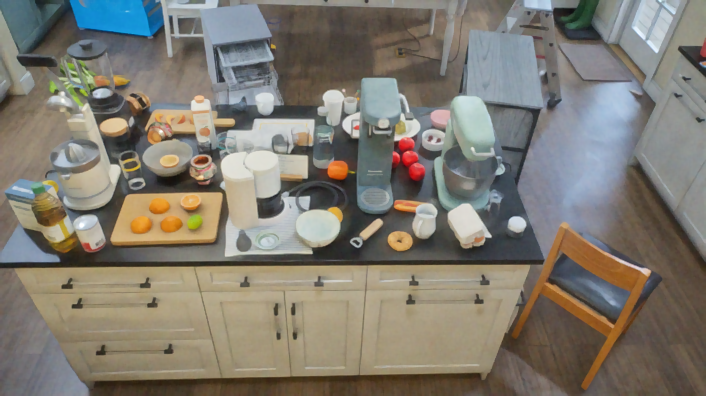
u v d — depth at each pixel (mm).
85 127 1976
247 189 1867
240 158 1906
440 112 2565
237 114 2546
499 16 5796
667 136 3492
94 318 2099
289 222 2027
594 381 2622
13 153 3689
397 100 1868
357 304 2113
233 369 2383
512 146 3022
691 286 3102
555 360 2697
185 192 2124
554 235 3355
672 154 3441
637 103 4586
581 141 4128
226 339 2227
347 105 2565
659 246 3329
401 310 2166
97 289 1974
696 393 2603
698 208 3200
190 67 4671
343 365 2420
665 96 3504
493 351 2391
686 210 3306
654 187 3751
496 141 2485
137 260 1856
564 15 5896
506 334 2796
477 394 2540
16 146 3747
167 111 2503
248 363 2370
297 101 4354
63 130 3910
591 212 3531
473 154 1890
